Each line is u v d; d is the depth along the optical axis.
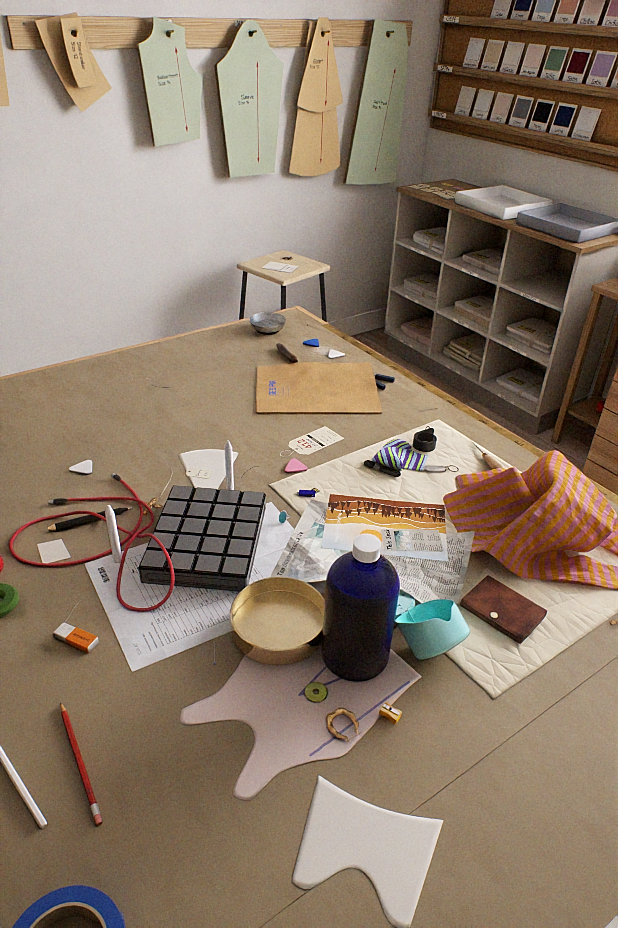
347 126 3.264
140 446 1.352
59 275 2.813
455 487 1.275
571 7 2.716
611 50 2.659
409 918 0.680
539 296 2.875
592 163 2.857
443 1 3.232
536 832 0.756
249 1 2.718
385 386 1.592
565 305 2.753
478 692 0.904
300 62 2.968
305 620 0.988
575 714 0.882
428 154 3.604
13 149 2.490
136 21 2.501
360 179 3.371
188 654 0.938
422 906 0.690
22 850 0.721
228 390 1.550
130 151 2.735
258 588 1.019
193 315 3.282
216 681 0.904
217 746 0.827
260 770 0.803
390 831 0.750
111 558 1.087
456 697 0.897
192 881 0.702
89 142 2.629
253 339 1.777
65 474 1.267
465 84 3.262
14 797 0.767
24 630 0.962
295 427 1.430
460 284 3.375
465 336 3.512
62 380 1.561
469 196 3.009
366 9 3.026
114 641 0.952
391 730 0.853
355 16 3.012
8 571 1.056
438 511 1.213
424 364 3.612
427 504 1.227
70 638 0.939
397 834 0.748
